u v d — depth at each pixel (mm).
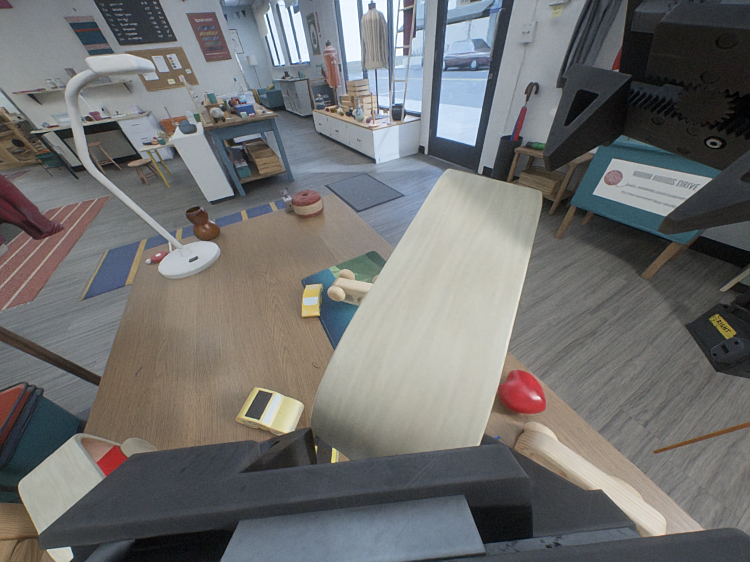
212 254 735
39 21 3660
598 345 1222
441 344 76
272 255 735
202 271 707
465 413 67
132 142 4407
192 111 5006
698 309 1322
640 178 1350
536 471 67
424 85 3158
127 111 4586
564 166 2138
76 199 3546
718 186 88
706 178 1155
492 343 76
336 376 78
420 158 3538
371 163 3566
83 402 1241
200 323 559
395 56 3161
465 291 86
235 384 443
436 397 70
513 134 2327
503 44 2184
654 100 124
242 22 8680
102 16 3888
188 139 2508
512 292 85
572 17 1738
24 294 1952
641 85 134
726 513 775
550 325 1330
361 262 670
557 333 1291
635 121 135
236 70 4968
